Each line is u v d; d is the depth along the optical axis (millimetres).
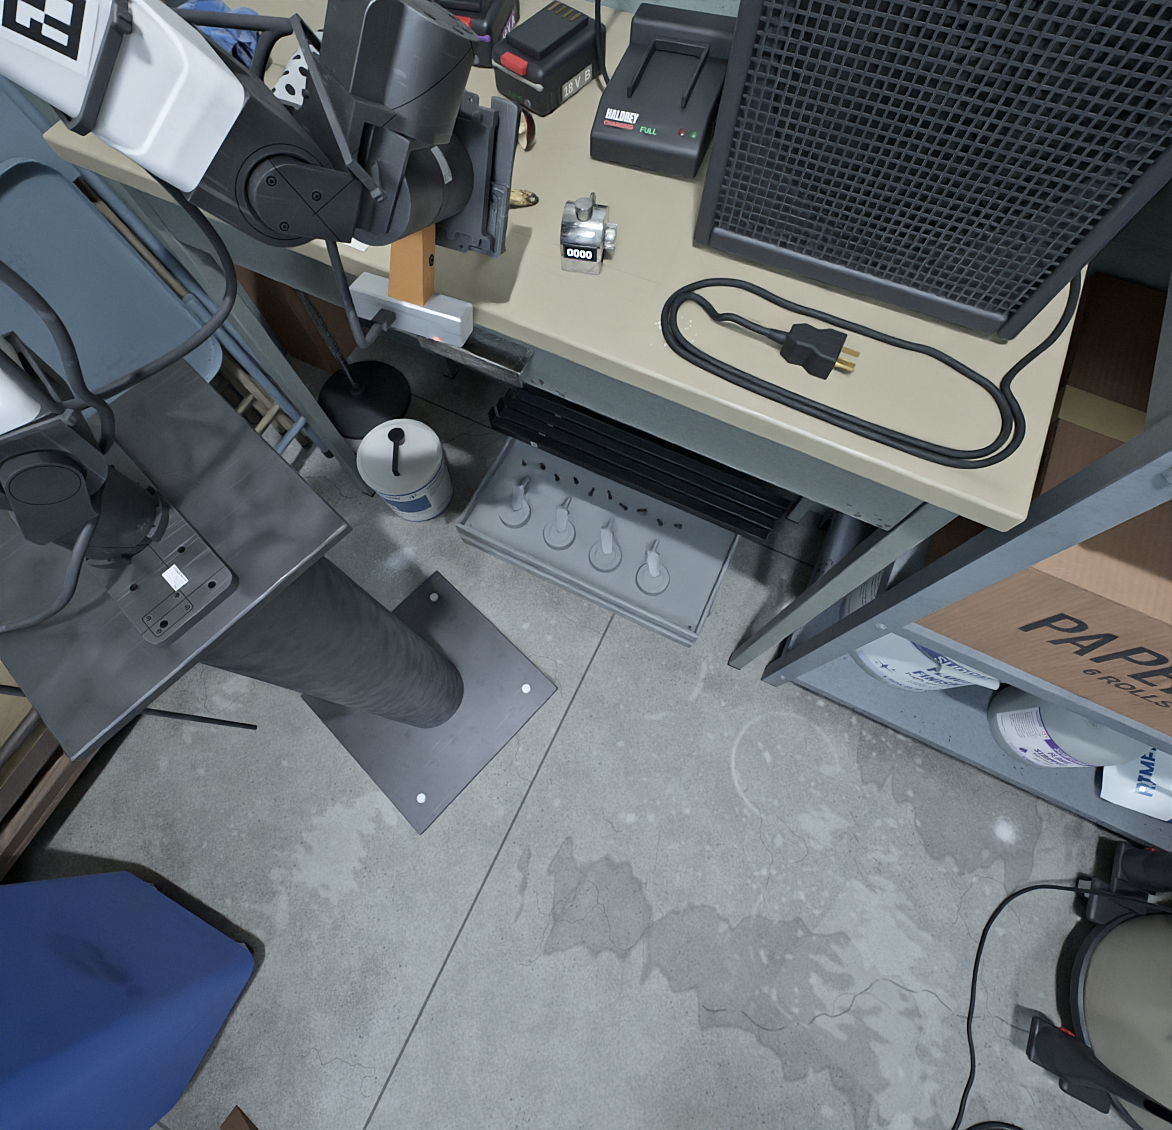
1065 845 1182
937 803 1212
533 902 1158
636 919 1145
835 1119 1032
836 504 611
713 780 1234
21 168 787
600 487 1399
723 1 661
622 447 1378
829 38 397
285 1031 1088
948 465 477
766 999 1096
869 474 501
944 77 379
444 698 1147
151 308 995
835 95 413
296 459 1526
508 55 609
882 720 1170
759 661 1322
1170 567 577
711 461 1468
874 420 498
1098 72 347
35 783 1121
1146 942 973
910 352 523
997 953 1117
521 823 1209
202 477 465
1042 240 436
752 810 1212
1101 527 474
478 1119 1038
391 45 291
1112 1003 959
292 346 1582
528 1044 1076
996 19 357
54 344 891
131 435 479
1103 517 464
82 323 914
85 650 416
